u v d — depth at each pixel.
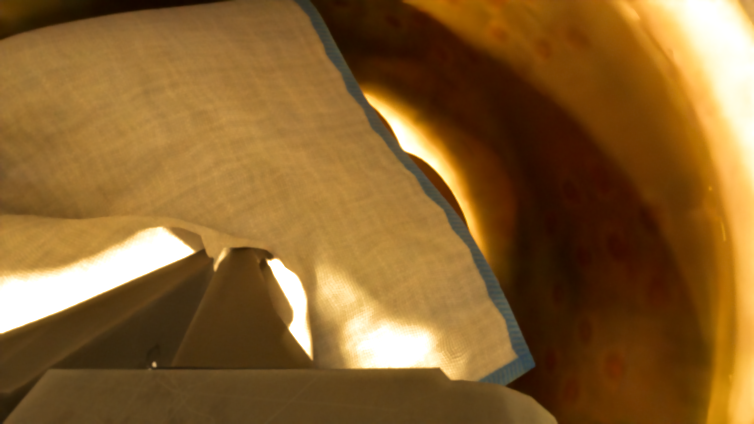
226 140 0.136
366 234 0.136
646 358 0.131
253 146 0.139
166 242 0.099
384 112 0.211
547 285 0.188
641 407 0.128
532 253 0.198
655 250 0.130
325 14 0.189
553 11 0.127
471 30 0.158
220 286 0.076
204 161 0.132
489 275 0.140
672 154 0.118
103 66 0.131
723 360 0.108
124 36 0.139
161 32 0.145
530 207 0.194
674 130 0.115
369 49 0.201
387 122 0.190
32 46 0.128
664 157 0.120
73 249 0.100
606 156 0.141
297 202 0.136
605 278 0.152
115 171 0.129
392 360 0.122
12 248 0.103
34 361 0.054
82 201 0.130
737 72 0.108
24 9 0.137
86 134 0.128
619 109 0.128
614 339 0.145
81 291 0.099
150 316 0.071
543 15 0.131
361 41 0.199
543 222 0.187
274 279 0.109
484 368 0.127
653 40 0.111
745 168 0.108
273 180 0.137
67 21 0.153
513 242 0.205
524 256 0.202
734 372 0.107
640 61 0.115
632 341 0.138
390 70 0.205
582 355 0.159
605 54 0.123
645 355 0.132
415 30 0.178
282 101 0.152
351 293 0.129
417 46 0.187
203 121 0.135
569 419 0.155
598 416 0.143
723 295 0.110
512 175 0.198
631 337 0.138
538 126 0.166
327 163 0.148
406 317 0.125
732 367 0.107
